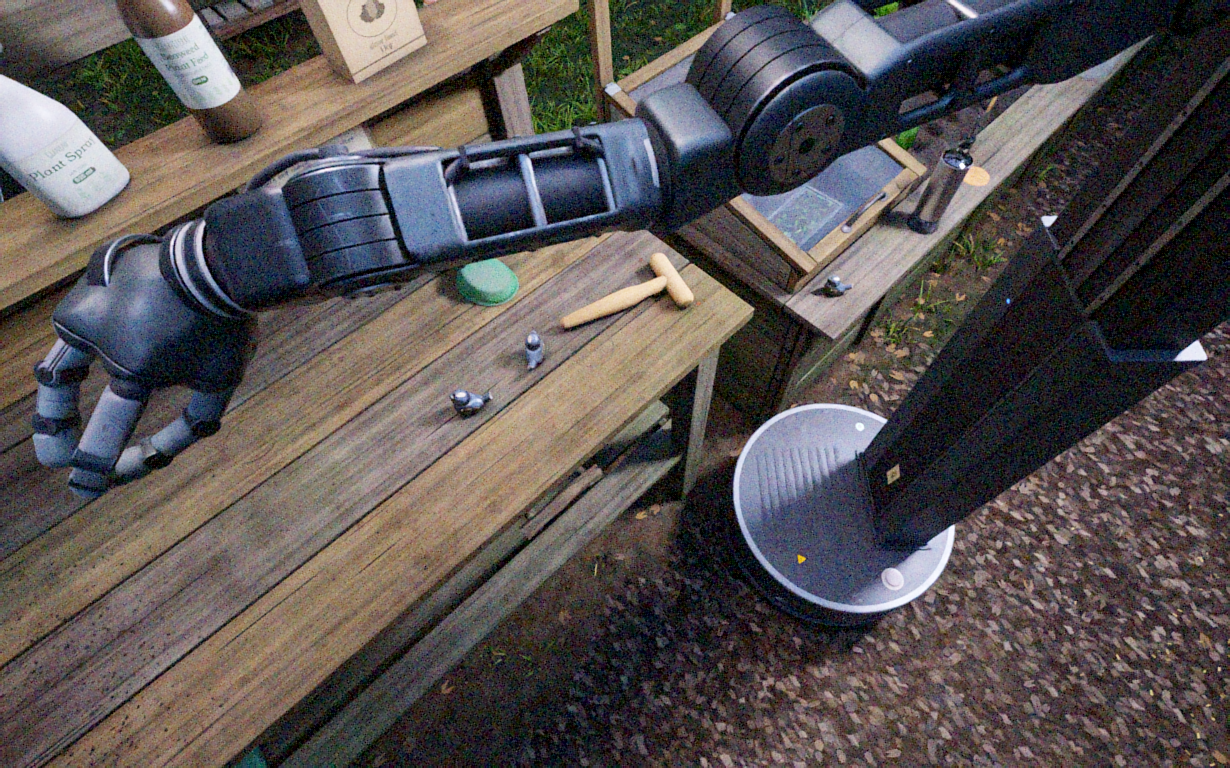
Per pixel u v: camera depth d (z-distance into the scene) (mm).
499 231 339
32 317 748
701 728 1403
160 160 665
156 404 922
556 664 1485
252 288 307
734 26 347
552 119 2554
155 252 322
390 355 954
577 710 1431
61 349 351
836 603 1303
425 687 1174
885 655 1470
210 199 655
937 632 1493
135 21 558
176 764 671
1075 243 729
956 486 1028
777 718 1408
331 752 1122
